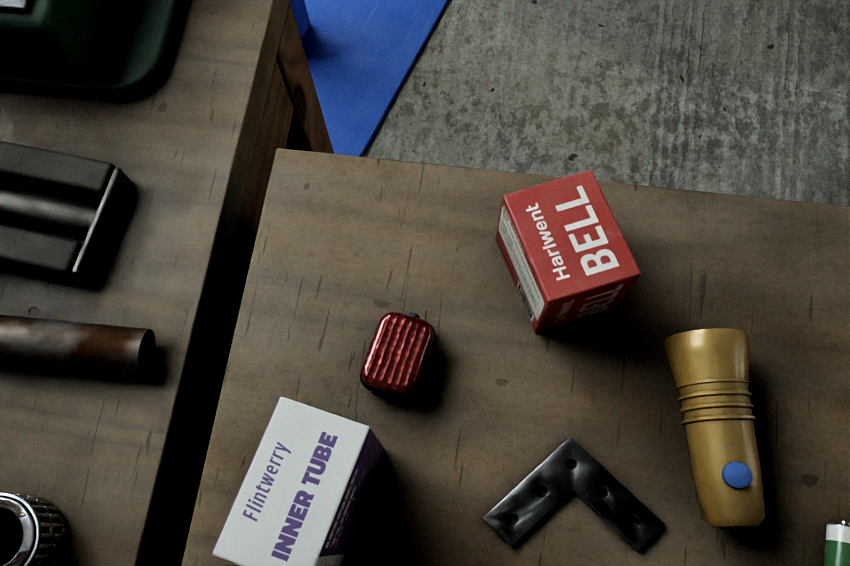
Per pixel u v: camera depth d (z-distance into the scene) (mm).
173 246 530
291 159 512
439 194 499
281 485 355
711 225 482
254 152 601
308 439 361
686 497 434
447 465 446
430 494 442
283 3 613
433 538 434
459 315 473
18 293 525
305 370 468
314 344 472
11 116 569
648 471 439
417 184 502
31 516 444
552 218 420
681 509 432
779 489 432
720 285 470
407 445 451
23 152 532
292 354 471
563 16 1614
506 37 1606
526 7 1626
